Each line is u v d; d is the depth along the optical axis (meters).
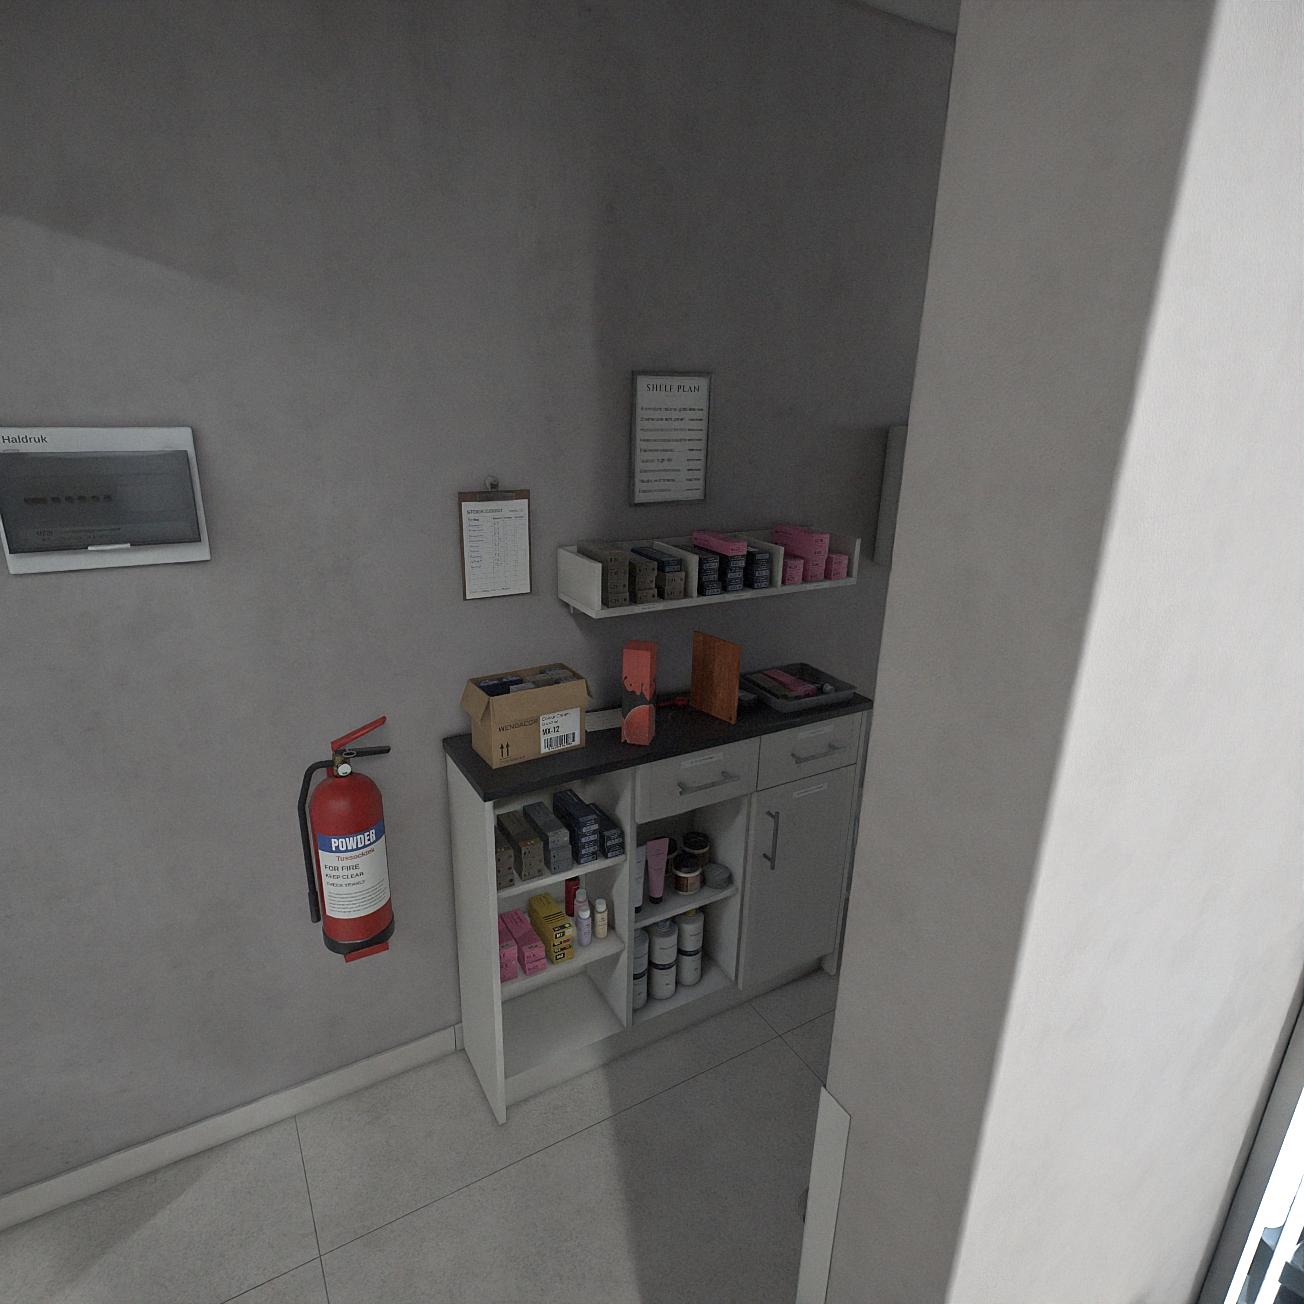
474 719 1.762
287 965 1.830
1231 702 0.444
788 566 2.002
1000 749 0.397
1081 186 0.325
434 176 1.521
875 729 0.470
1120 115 0.309
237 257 1.401
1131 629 0.366
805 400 2.121
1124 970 0.475
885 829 0.474
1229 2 0.278
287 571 1.589
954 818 0.428
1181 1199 0.677
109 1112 1.718
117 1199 1.730
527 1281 1.596
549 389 1.756
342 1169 1.810
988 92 0.354
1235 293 0.331
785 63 1.819
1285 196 0.330
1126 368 0.320
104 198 1.289
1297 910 0.612
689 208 1.801
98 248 1.302
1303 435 0.397
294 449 1.533
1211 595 0.396
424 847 1.923
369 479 1.618
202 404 1.437
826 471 2.228
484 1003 1.874
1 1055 1.576
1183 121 0.291
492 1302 1.558
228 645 1.573
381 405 1.590
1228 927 0.545
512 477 1.770
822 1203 0.582
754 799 2.053
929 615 0.423
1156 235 0.304
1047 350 0.347
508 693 1.773
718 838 2.211
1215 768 0.458
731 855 2.165
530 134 1.587
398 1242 1.661
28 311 1.281
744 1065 2.118
